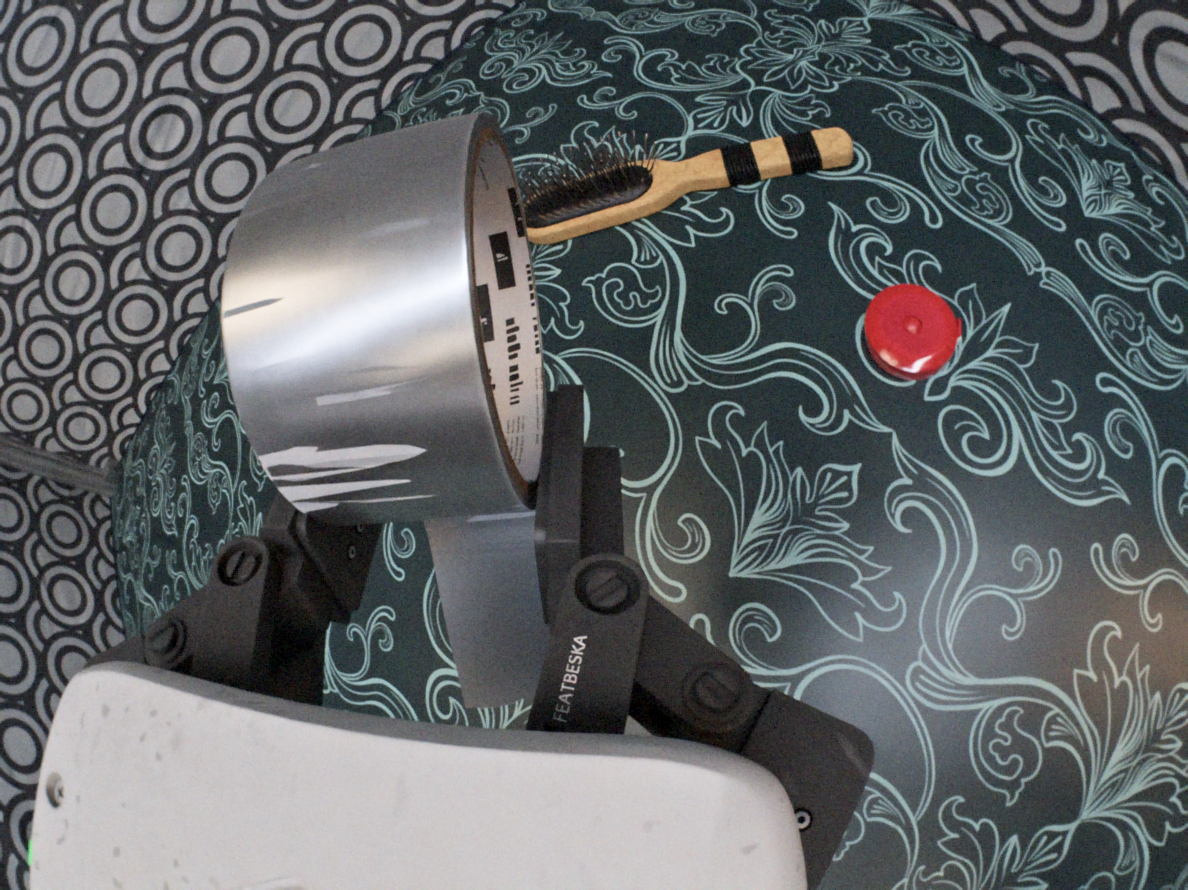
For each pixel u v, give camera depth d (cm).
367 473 7.4
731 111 33.6
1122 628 16.8
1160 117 15.9
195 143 41.3
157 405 59.1
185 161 42.0
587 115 38.9
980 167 25.4
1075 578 18.8
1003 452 22.0
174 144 39.6
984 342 23.5
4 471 42.3
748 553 26.0
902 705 21.0
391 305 6.3
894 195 27.4
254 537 8.0
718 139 33.3
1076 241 21.9
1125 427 19.0
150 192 41.4
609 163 30.5
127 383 55.4
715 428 28.4
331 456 7.2
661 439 29.4
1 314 34.0
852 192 28.5
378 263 6.2
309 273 6.2
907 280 26.0
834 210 28.7
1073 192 22.3
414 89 52.2
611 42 41.1
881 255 27.0
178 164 41.7
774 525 25.9
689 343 30.2
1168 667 14.6
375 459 7.2
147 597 49.3
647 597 7.6
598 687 6.6
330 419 6.8
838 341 26.9
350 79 47.6
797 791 6.1
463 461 7.3
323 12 39.1
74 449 54.2
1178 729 12.9
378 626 33.5
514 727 28.1
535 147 40.0
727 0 37.6
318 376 6.5
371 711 32.1
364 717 5.1
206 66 35.5
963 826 17.6
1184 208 17.9
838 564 24.2
